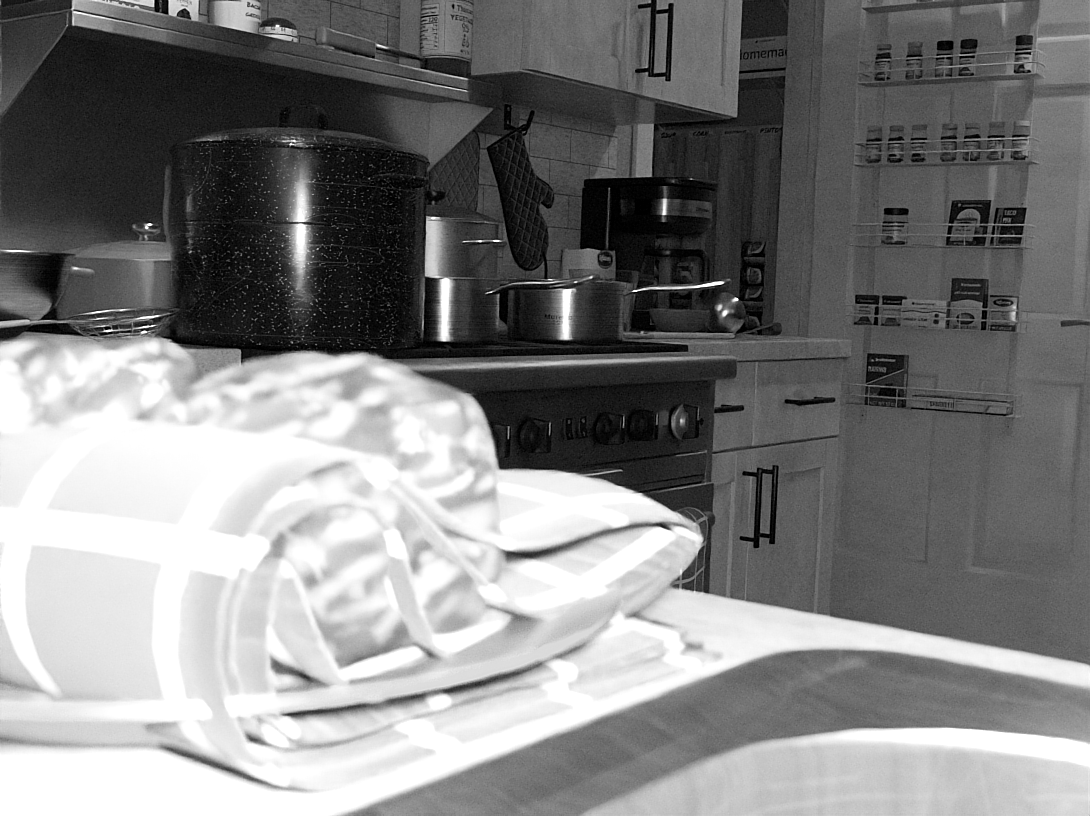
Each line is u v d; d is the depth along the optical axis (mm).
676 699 269
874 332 4091
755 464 2762
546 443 1935
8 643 237
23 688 254
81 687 231
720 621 356
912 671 299
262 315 1713
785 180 4273
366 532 237
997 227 3857
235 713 212
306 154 1699
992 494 3932
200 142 1728
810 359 2921
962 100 3917
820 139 4150
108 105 2150
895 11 3996
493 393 1892
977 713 272
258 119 2382
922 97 3986
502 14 2600
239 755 210
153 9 2058
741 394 2697
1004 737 258
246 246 1709
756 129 4739
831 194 4140
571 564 307
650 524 325
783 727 259
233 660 212
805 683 288
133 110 2186
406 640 252
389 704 245
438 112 2697
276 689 230
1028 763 255
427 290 2025
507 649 253
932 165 3943
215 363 1668
